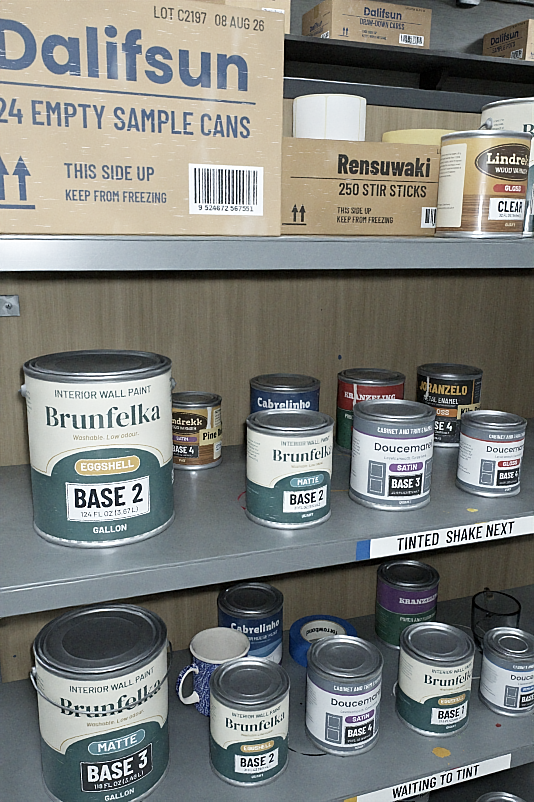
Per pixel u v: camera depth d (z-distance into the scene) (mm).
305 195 920
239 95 719
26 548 789
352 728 975
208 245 695
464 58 3060
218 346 1142
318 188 924
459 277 1264
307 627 1248
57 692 852
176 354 1121
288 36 2788
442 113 1181
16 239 636
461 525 881
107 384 752
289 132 1102
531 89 3587
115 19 659
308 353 1198
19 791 916
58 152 666
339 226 944
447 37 3372
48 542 805
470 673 1025
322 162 917
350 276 1192
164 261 684
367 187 944
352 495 945
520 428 943
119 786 881
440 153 964
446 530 874
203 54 696
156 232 717
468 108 1192
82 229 689
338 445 1154
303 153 906
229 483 997
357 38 2897
